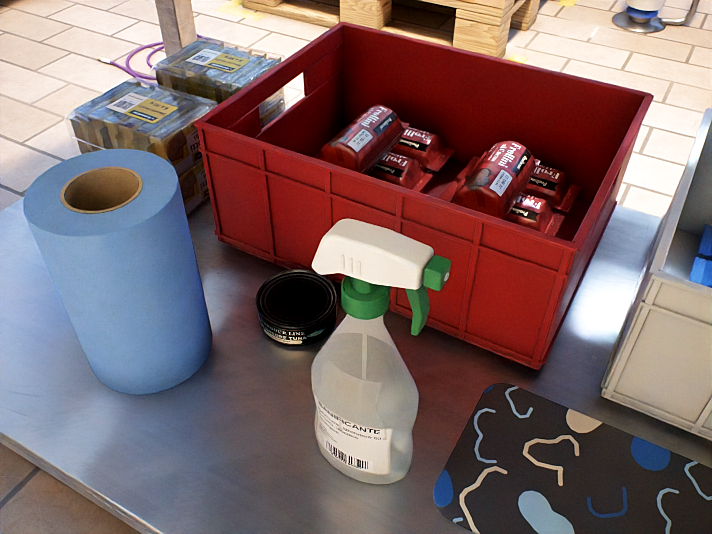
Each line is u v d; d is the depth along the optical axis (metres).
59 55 1.721
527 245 0.559
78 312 0.564
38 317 0.707
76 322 0.582
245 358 0.667
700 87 1.602
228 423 0.610
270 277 0.754
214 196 0.737
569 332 0.694
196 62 0.895
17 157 1.366
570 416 0.614
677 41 1.797
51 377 0.648
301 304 0.682
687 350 0.541
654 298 0.524
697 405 0.571
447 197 0.800
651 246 0.761
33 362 0.662
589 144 0.792
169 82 0.908
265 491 0.560
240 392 0.636
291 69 0.792
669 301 0.522
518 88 0.795
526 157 0.724
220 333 0.691
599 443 0.592
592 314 0.713
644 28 1.840
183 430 0.604
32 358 0.666
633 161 1.363
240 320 0.705
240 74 0.875
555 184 0.780
